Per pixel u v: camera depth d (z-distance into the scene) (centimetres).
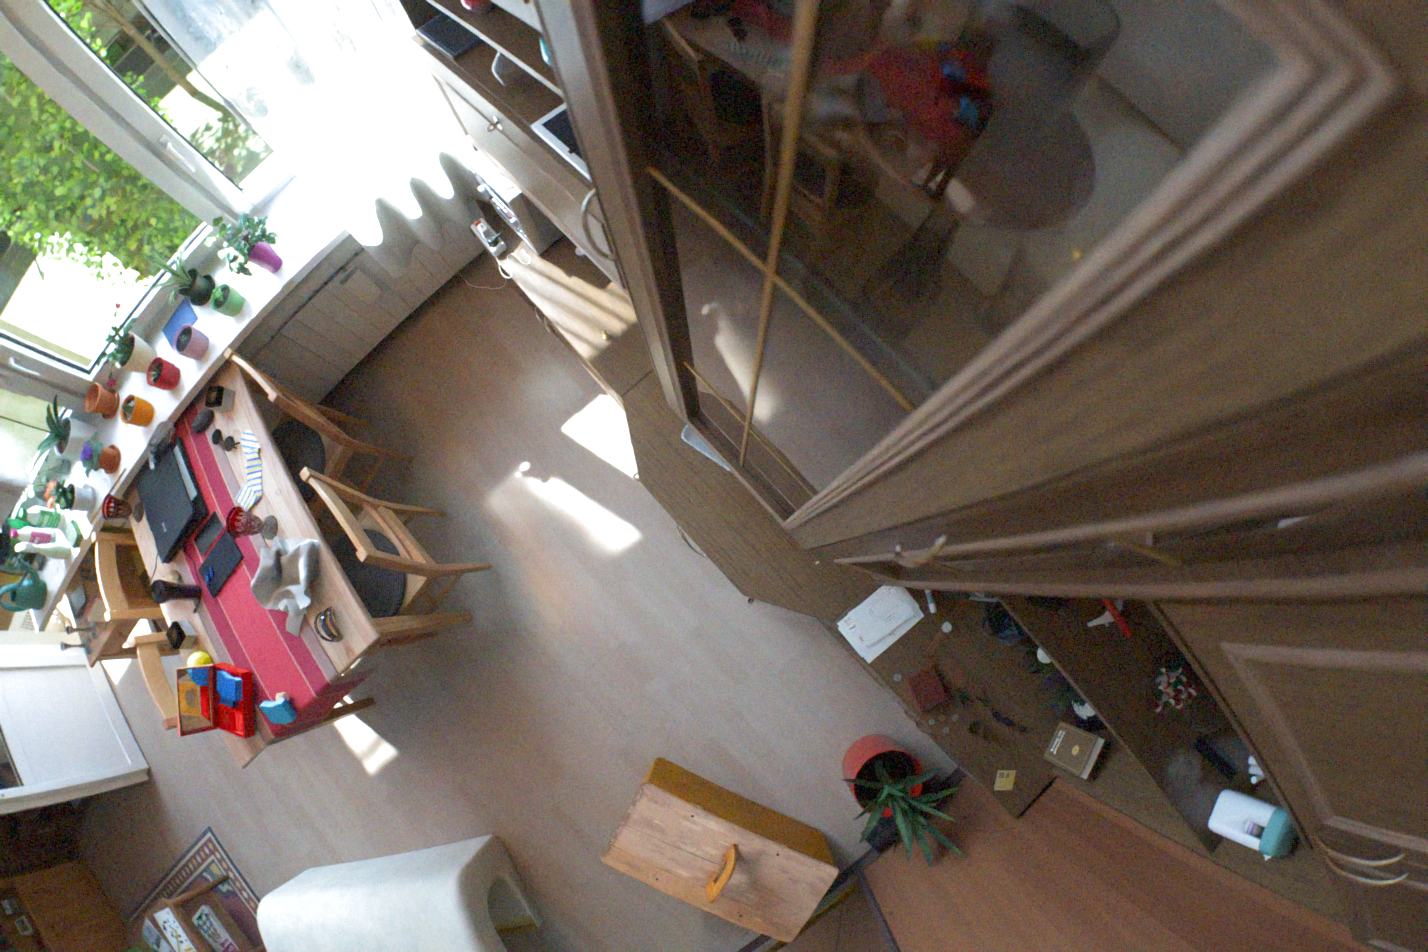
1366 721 22.5
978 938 105.4
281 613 128.2
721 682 194.7
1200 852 73.1
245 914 167.1
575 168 94.1
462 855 163.5
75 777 133.2
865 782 157.1
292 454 167.1
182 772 183.2
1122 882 87.1
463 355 222.9
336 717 165.9
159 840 173.3
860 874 168.5
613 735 191.0
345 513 127.8
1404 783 18.9
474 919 139.0
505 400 218.2
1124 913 79.1
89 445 120.7
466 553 205.8
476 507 209.5
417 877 149.4
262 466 137.2
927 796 152.0
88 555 144.9
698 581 202.4
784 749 188.9
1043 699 142.8
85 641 136.3
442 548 206.3
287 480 136.3
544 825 183.4
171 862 170.8
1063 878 102.6
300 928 131.6
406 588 158.6
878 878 160.9
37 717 131.9
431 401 219.0
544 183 114.0
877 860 171.2
